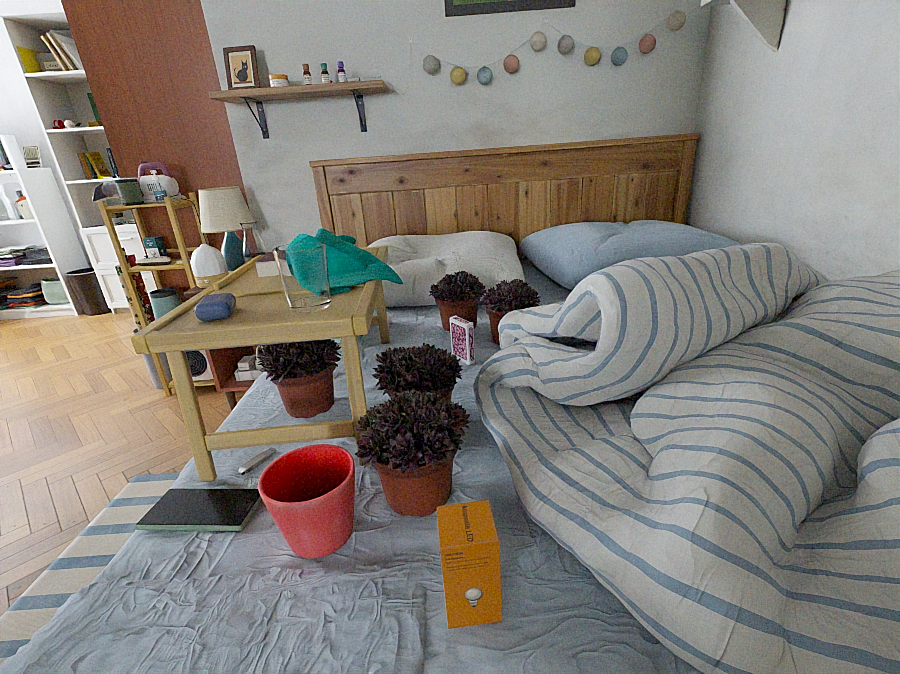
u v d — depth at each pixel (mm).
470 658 416
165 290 2067
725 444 433
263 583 500
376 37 1629
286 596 485
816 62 1189
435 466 535
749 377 505
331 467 573
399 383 718
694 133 1701
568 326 655
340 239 886
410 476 531
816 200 1215
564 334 687
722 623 351
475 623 440
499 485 623
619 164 1758
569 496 483
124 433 1843
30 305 3450
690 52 1667
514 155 1738
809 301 599
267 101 1700
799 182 1268
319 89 1548
